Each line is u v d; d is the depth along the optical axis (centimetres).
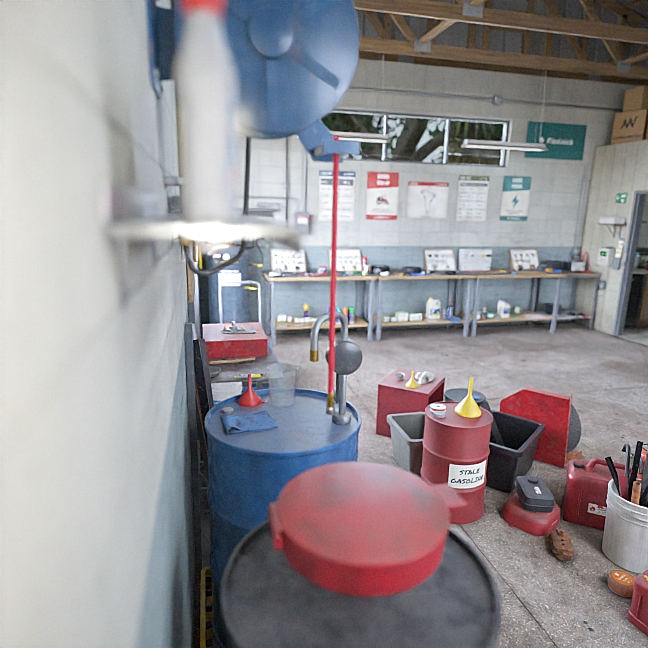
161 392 102.9
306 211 665.8
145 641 68.4
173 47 115.8
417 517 95.5
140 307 75.0
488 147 671.2
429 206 705.1
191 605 193.1
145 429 75.9
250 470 159.2
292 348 623.4
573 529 280.2
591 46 730.8
